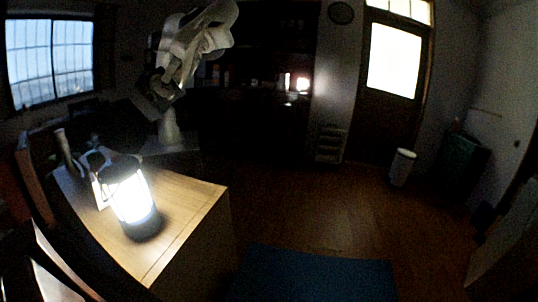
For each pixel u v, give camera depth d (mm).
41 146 640
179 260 254
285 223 1144
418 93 1534
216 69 1604
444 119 1435
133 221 233
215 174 1672
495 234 389
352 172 1887
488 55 682
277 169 1861
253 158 1972
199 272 330
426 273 610
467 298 313
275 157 1835
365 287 378
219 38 296
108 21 1191
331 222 1156
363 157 2112
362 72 1595
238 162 1947
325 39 1557
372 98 1773
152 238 260
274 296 377
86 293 62
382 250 869
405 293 541
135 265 195
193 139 1017
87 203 280
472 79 1041
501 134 684
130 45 1830
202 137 1985
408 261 738
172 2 1671
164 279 207
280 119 1647
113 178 189
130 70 2023
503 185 615
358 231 1056
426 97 1432
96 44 1180
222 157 2035
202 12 303
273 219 1176
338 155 1824
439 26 977
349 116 1858
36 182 172
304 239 1012
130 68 2009
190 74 380
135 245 232
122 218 217
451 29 913
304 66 1736
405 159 1449
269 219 1173
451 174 1272
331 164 1979
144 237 250
